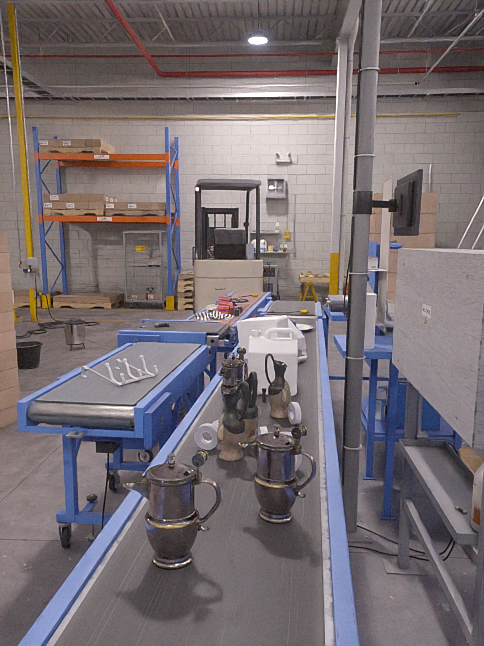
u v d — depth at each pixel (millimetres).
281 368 1733
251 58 10964
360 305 2424
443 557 2449
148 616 838
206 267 7774
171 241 10639
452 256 1508
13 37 8497
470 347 1357
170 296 10689
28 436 3889
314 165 11239
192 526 945
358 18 8915
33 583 2251
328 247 11509
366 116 2286
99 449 2276
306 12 9597
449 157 11053
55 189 11659
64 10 9651
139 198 11580
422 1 9196
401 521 2311
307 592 895
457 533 1502
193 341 3279
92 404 2010
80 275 11953
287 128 11148
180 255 11644
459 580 2290
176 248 11713
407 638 1958
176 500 928
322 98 10844
